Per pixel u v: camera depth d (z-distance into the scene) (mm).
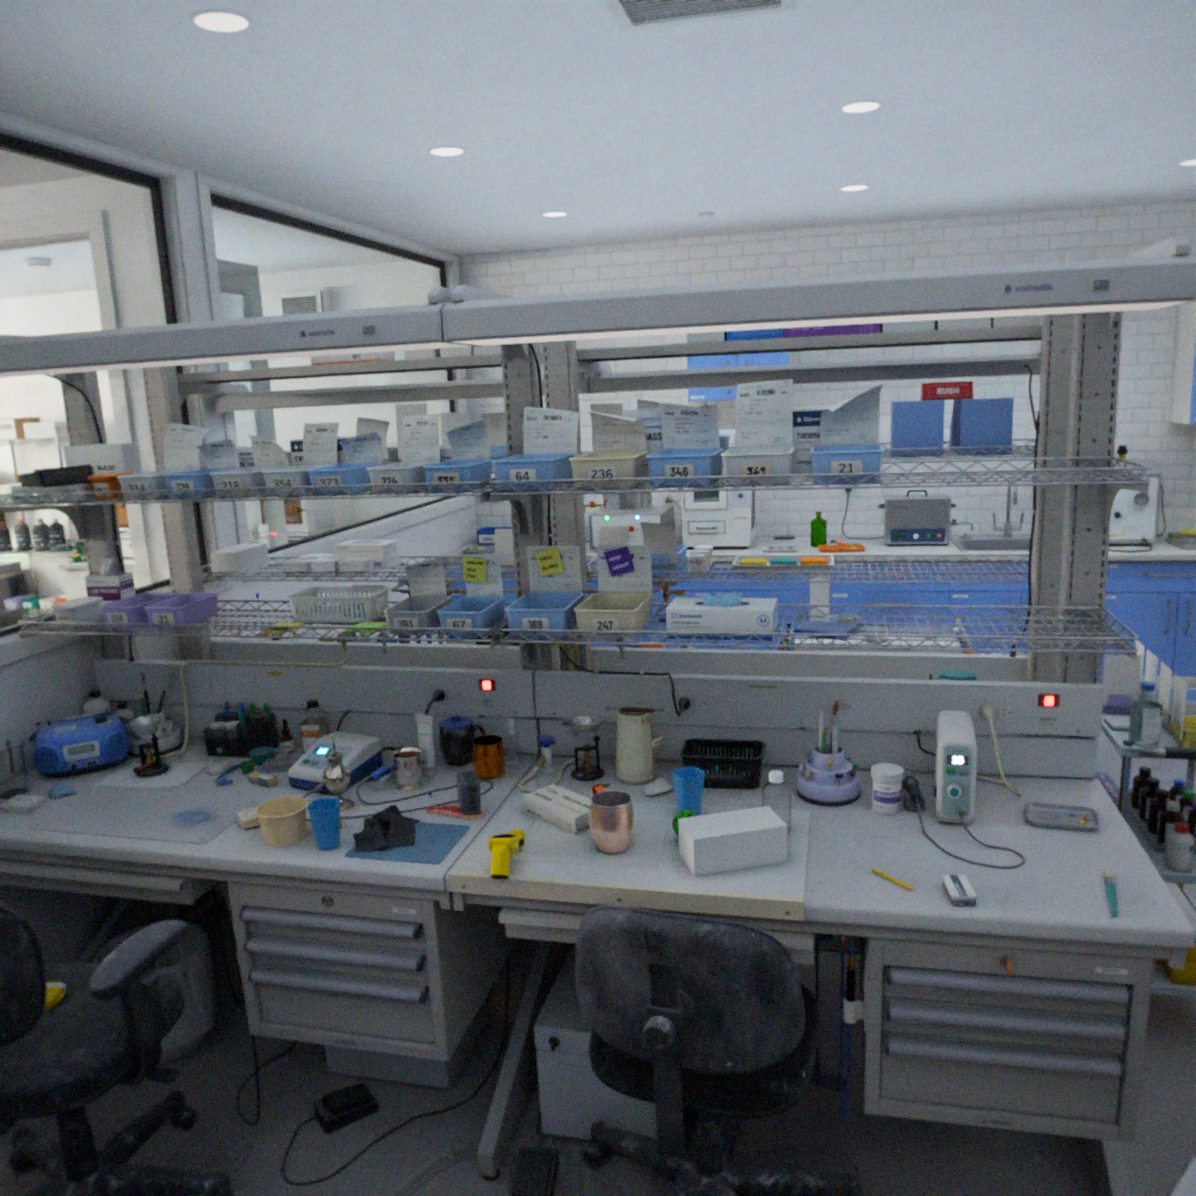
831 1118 2385
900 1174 2200
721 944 1663
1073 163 3857
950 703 2313
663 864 1972
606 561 2378
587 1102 2306
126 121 2735
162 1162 2327
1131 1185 2126
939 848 1992
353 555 3291
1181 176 4177
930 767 2369
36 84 2378
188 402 3420
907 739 2368
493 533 5783
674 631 2164
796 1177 2054
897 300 1745
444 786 2435
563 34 2251
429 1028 2139
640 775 2390
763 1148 2300
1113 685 2696
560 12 2117
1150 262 1643
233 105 2651
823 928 1842
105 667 2874
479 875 1959
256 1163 2316
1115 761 4488
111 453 2645
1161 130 3355
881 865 1936
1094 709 2238
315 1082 2595
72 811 2366
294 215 4047
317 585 4219
